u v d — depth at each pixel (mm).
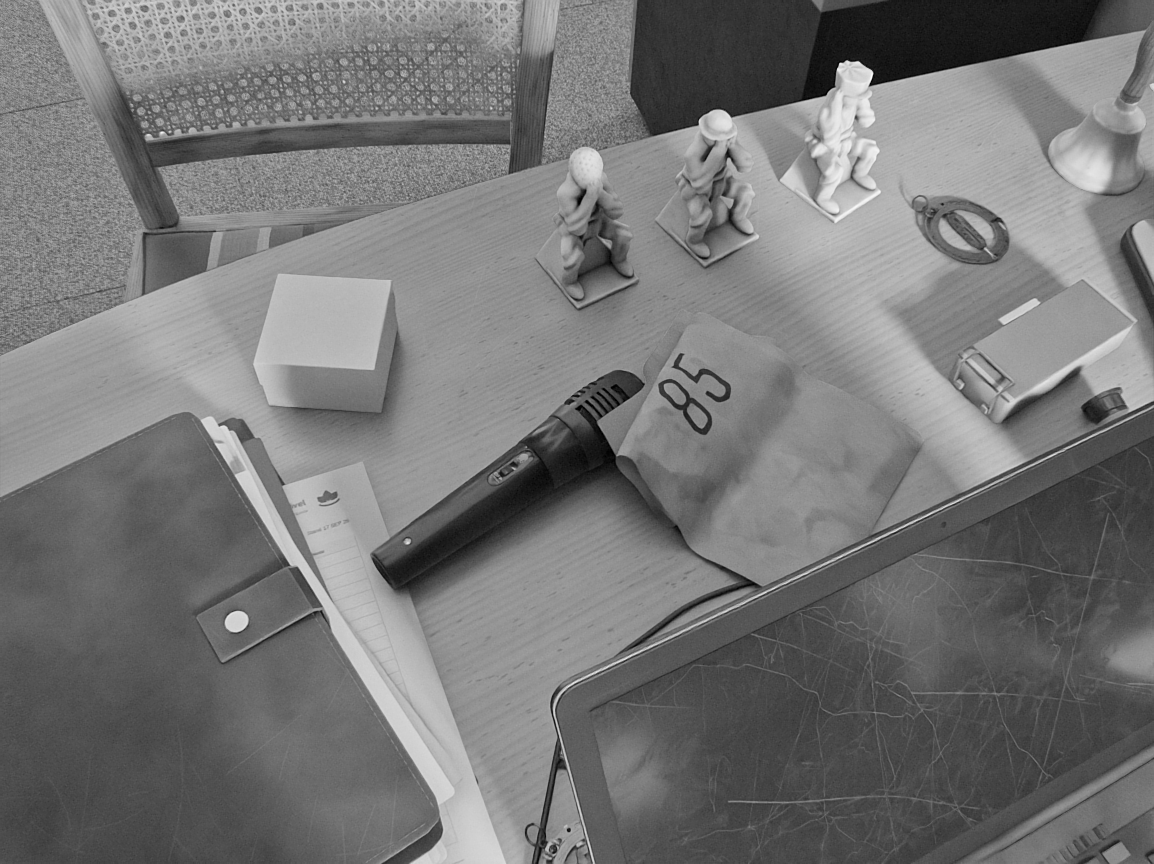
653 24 1892
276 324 780
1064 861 625
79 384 808
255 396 807
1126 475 538
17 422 788
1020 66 1052
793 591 471
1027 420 818
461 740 663
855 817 560
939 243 910
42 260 1861
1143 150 991
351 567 725
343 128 1261
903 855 594
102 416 793
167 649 623
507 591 727
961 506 495
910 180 957
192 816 572
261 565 656
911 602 507
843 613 490
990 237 922
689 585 733
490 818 645
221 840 566
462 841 630
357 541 736
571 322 856
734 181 878
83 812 570
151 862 558
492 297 867
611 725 457
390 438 791
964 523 500
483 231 907
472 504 717
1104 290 893
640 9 1932
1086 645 585
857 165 930
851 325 863
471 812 639
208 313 849
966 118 1006
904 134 991
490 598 723
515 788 655
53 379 810
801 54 1424
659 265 892
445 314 856
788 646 484
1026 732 596
